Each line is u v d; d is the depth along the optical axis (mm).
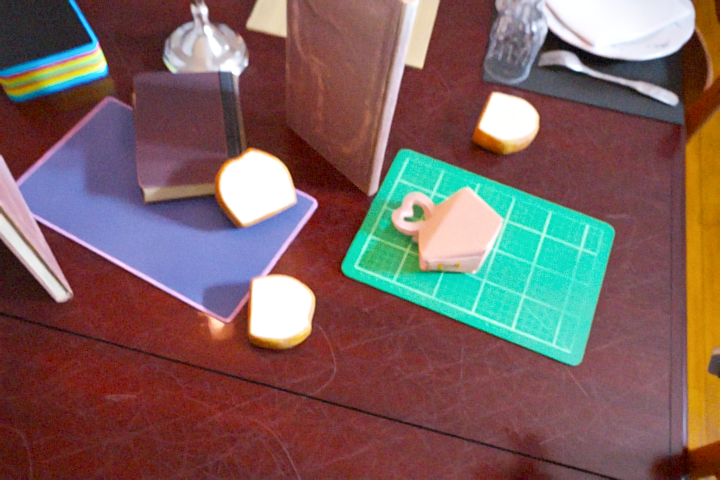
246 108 704
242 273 603
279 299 567
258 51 747
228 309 584
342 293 604
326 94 594
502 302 611
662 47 771
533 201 671
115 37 739
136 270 595
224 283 596
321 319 590
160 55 731
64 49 667
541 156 706
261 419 541
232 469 519
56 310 573
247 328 579
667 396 581
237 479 516
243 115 699
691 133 803
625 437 559
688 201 1692
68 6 698
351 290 607
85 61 683
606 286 632
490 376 576
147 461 517
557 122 732
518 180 687
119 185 639
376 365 573
